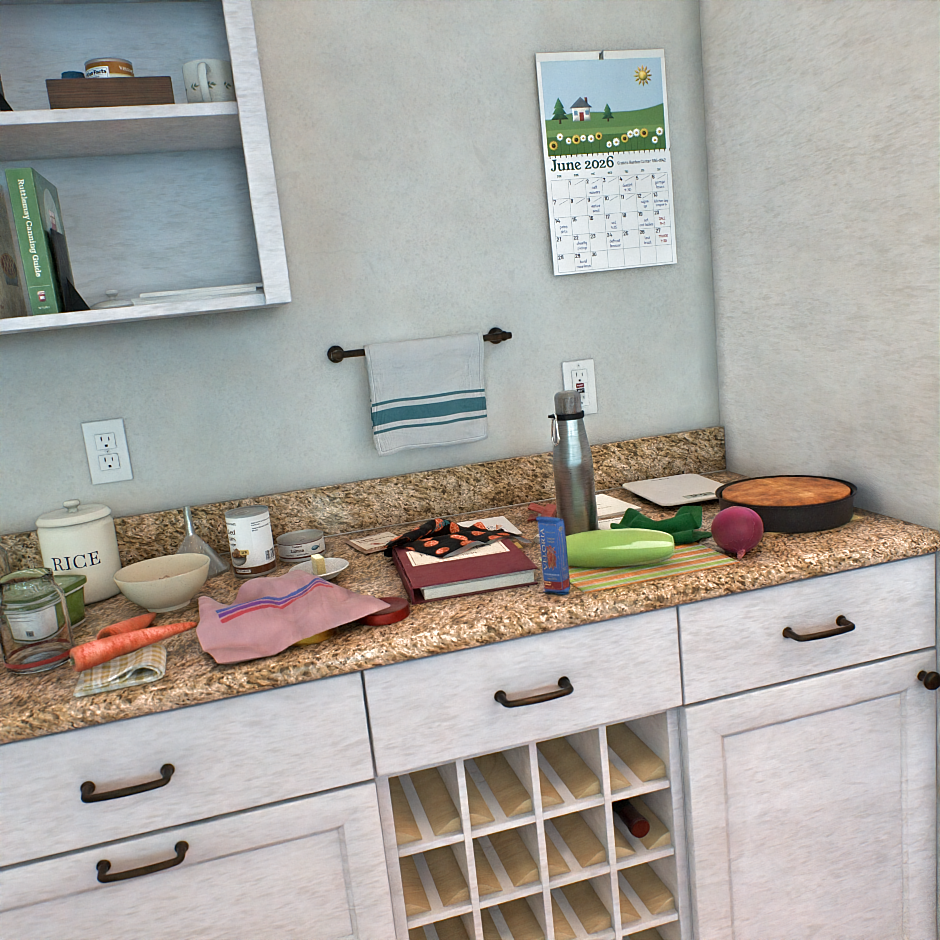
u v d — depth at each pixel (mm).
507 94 1742
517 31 1729
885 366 1457
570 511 1532
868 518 1499
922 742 1460
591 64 1769
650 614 1284
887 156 1384
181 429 1675
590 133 1789
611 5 1771
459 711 1226
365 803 1210
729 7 1720
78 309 1425
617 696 1291
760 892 1426
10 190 1306
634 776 1389
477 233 1769
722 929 1409
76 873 1118
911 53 1309
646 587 1275
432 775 1418
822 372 1613
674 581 1288
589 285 1850
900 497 1468
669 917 1409
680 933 1417
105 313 1331
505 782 1383
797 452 1721
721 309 1906
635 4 1783
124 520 1652
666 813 1399
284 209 1663
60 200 1551
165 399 1659
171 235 1608
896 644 1414
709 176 1875
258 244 1356
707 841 1374
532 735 1263
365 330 1739
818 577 1354
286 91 1632
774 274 1708
